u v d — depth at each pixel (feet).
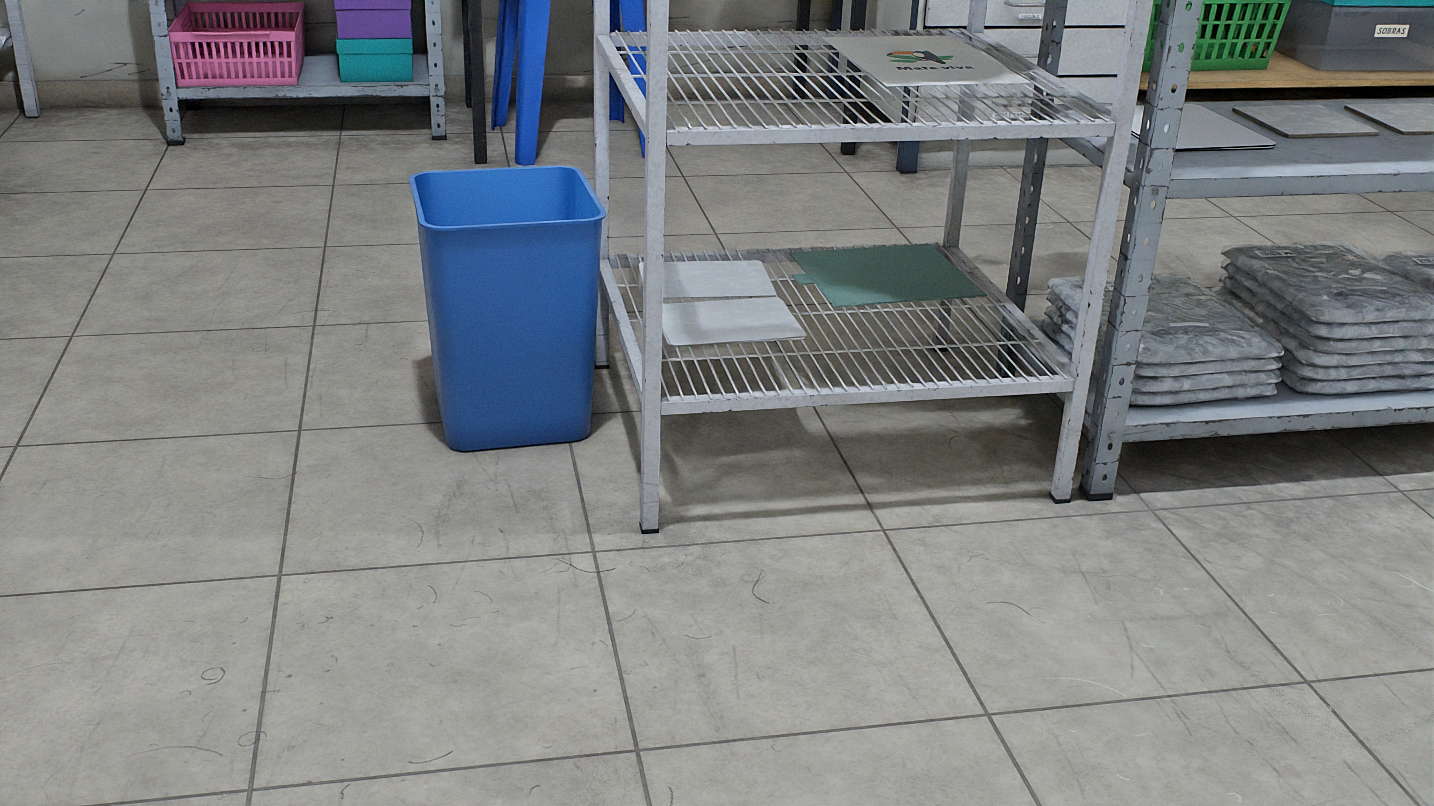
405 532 6.279
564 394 6.933
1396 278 7.206
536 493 6.623
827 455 7.057
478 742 5.050
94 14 11.870
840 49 6.884
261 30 12.113
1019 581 6.104
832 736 5.148
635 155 11.495
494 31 12.565
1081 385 6.443
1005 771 5.013
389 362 7.838
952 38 7.202
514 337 6.716
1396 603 6.056
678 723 5.182
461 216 7.195
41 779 4.802
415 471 6.767
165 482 6.591
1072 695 5.412
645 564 6.118
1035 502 6.715
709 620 5.765
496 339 6.696
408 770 4.907
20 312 8.265
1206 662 5.631
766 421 7.364
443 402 6.856
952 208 7.846
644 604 5.850
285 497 6.509
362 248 9.394
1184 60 5.837
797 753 5.059
